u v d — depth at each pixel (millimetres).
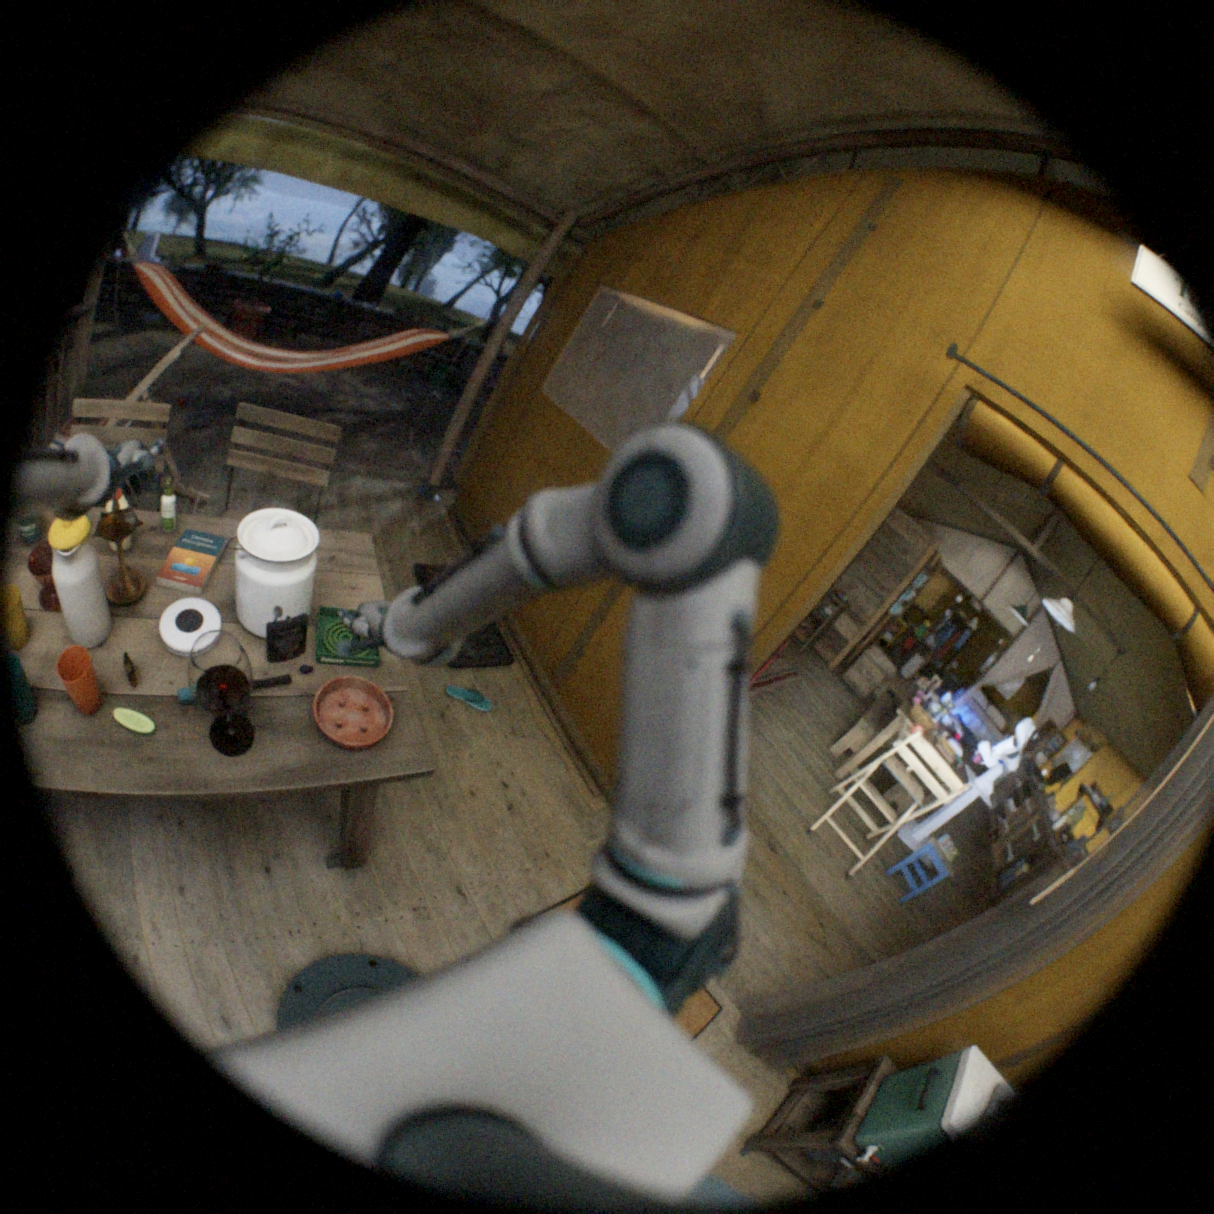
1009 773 4536
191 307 1104
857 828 2521
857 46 434
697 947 200
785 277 1262
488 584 319
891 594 4414
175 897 483
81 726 251
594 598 1853
